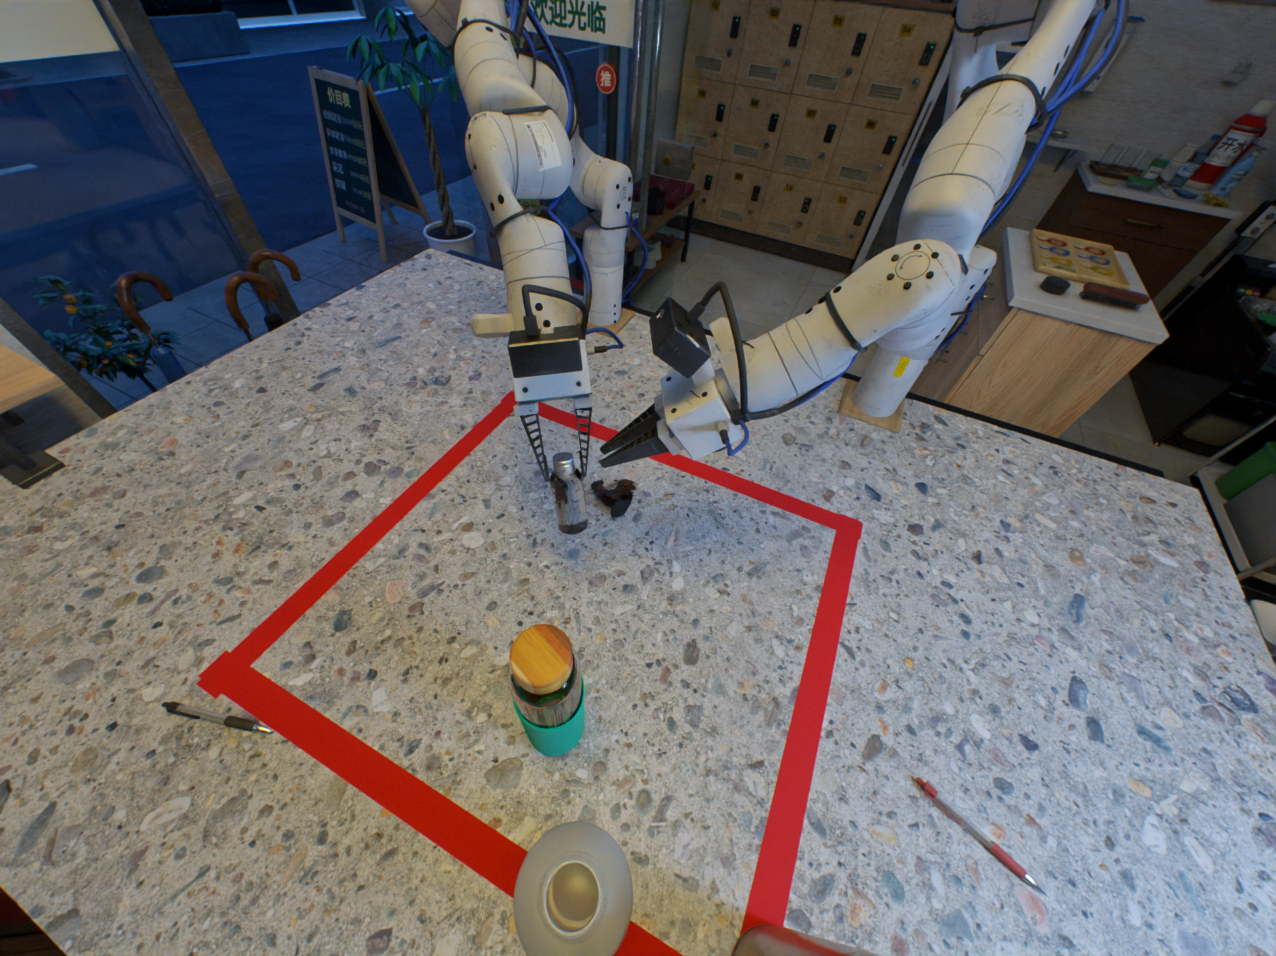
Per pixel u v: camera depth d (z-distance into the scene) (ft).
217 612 2.075
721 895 1.559
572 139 2.569
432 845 1.599
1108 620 2.313
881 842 1.678
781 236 11.007
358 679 1.929
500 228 1.538
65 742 1.727
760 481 2.776
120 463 2.580
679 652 2.082
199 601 2.102
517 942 1.459
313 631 2.046
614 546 2.421
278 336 3.420
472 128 1.429
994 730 1.948
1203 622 2.337
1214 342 7.345
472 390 3.156
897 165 9.924
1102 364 4.659
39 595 2.077
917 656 2.135
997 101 1.254
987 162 1.255
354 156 9.120
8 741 1.718
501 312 3.808
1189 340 7.858
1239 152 7.687
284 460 2.663
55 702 1.809
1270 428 7.121
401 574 2.247
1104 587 2.436
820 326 1.372
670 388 1.631
